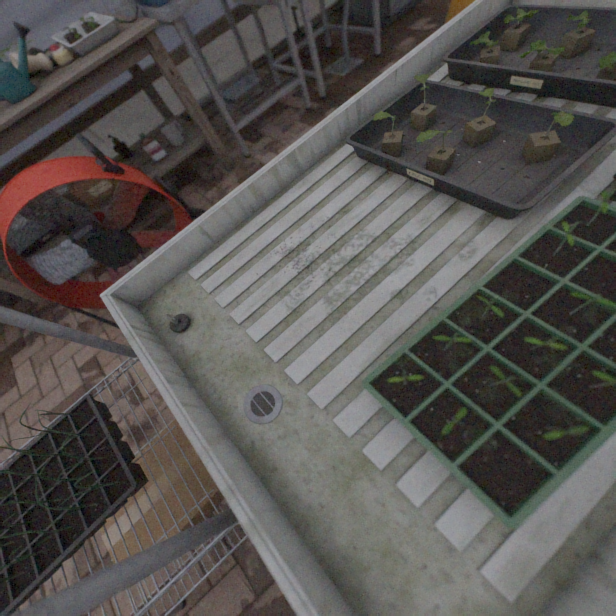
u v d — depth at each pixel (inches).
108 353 59.07
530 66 22.84
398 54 81.25
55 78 49.05
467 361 13.87
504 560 11.82
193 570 38.14
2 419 58.40
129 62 51.47
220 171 78.14
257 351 19.33
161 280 24.06
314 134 24.47
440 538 12.77
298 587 11.24
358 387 16.59
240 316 20.75
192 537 14.37
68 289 50.42
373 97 25.98
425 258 19.00
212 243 24.96
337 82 82.91
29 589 18.50
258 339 19.52
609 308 13.23
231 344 20.11
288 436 16.37
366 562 13.05
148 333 21.25
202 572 37.78
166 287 24.31
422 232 20.19
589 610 9.71
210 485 30.60
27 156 70.56
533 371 12.98
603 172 18.47
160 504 31.05
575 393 12.22
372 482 14.35
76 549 20.32
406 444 14.55
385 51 83.74
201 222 22.97
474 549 12.33
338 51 90.81
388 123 25.05
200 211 61.47
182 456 32.78
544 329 13.54
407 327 17.23
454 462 11.99
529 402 12.50
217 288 22.78
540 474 11.35
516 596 11.29
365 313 18.34
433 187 21.03
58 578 42.02
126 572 10.83
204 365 19.91
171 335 21.85
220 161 74.11
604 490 11.98
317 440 15.88
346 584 12.89
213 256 24.25
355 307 18.71
